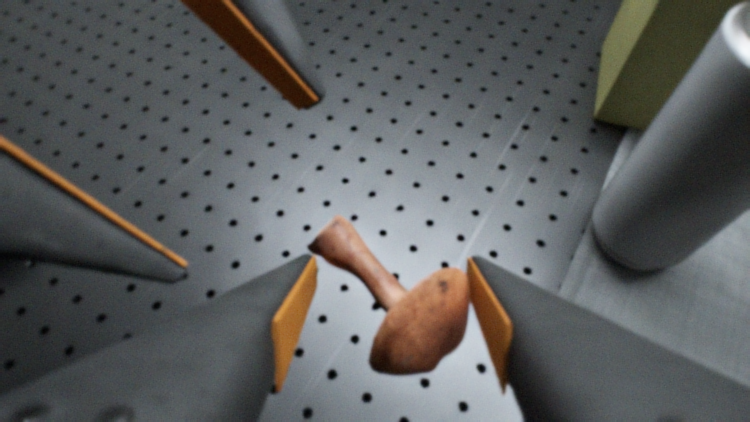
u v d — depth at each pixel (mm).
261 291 105
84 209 81
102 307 293
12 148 74
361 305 290
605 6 465
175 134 378
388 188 341
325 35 449
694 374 69
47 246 77
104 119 390
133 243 85
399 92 400
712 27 286
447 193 337
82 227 80
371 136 371
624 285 292
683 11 284
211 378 70
